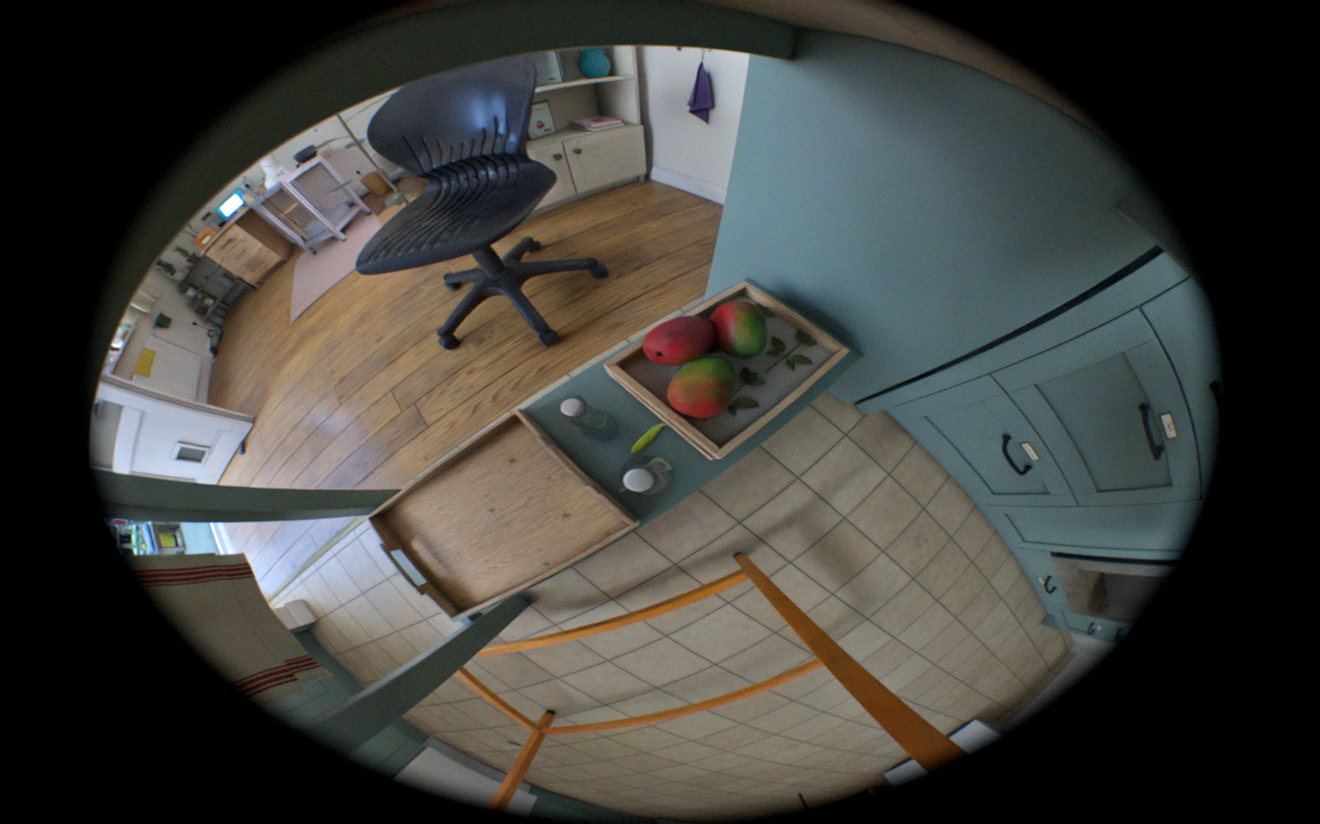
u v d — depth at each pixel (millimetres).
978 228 203
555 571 413
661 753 302
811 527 654
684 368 442
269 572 522
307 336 960
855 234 364
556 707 422
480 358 855
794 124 243
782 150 303
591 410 551
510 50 63
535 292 941
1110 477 164
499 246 1054
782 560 625
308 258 1274
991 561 532
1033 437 319
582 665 509
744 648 524
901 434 730
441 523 467
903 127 153
